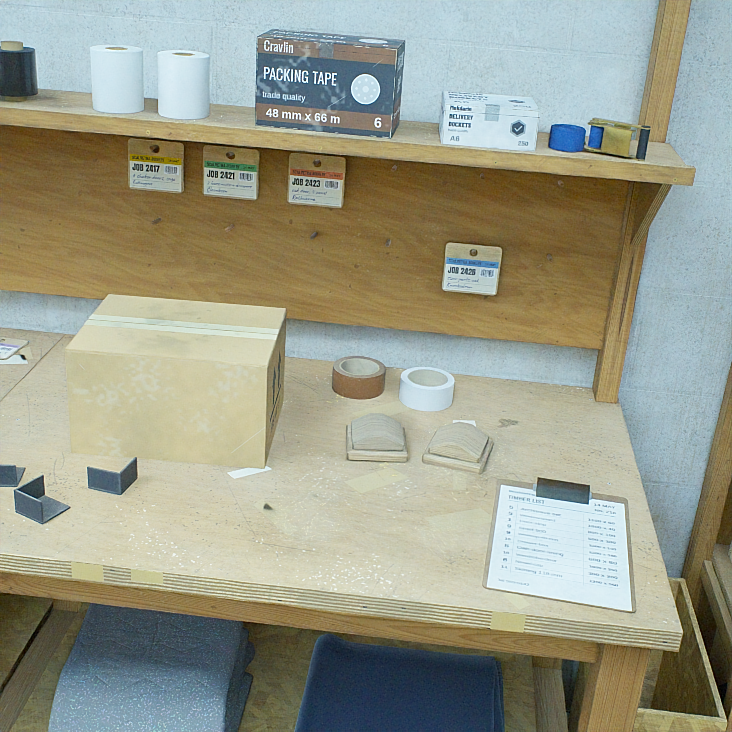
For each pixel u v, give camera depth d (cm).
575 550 161.5
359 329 220.5
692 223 204.0
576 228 201.7
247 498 169.8
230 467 178.5
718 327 212.3
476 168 198.8
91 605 212.8
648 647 147.2
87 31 200.5
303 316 215.1
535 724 218.7
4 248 215.6
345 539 160.9
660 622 147.2
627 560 159.9
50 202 210.4
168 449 177.9
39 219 212.2
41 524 159.1
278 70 174.5
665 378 218.1
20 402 195.1
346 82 173.8
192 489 171.2
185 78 177.2
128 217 210.1
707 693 196.4
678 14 180.3
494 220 202.7
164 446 177.7
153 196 207.7
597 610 148.8
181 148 200.8
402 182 201.4
